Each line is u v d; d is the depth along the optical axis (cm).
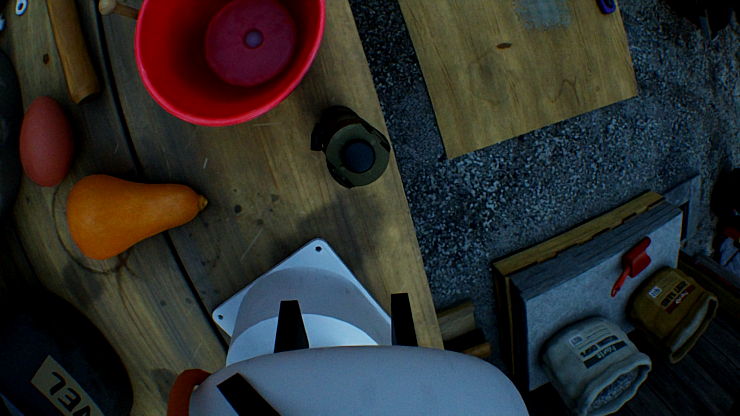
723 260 165.7
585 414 84.1
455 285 128.8
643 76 115.1
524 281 113.3
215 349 33.0
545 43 106.6
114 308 30.2
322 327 24.9
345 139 14.9
